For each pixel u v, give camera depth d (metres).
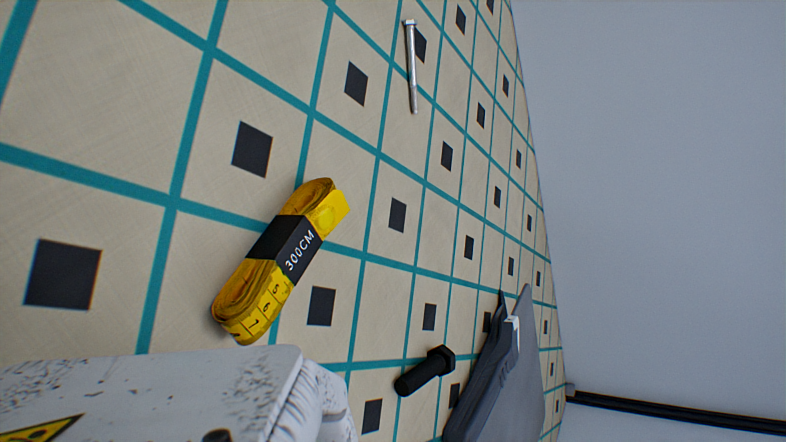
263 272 0.215
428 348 0.402
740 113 0.551
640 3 0.541
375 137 0.332
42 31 0.151
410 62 0.367
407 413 0.371
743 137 0.563
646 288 0.741
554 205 0.740
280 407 0.082
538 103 0.666
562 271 0.800
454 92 0.451
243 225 0.230
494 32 0.555
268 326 0.215
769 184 0.576
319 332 0.279
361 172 0.317
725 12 0.505
